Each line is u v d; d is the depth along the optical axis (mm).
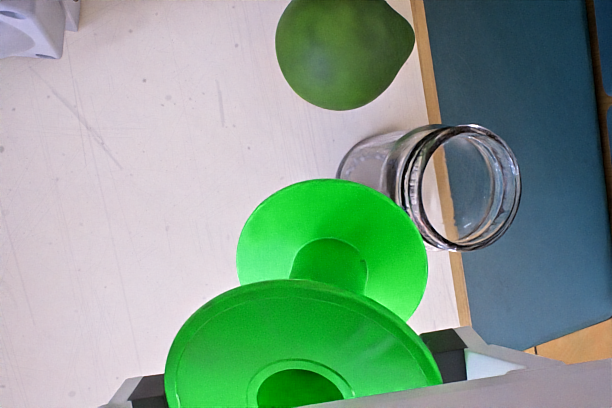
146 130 336
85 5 320
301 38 310
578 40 811
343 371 120
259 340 119
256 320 117
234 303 115
